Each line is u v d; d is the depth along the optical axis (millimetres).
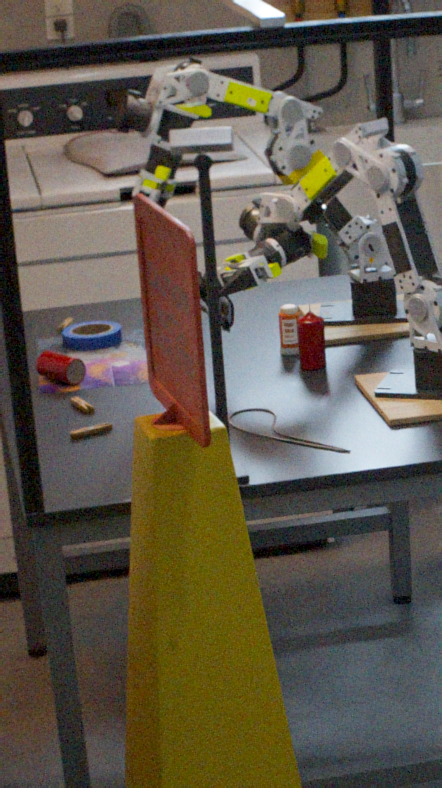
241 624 2419
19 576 4143
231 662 2427
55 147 4715
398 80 5030
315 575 4576
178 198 4325
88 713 3969
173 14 4896
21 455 2901
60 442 3231
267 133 4740
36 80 4708
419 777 3293
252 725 2458
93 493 3007
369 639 4247
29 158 4619
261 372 3538
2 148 2732
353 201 4587
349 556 4672
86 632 4329
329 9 4975
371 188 3298
